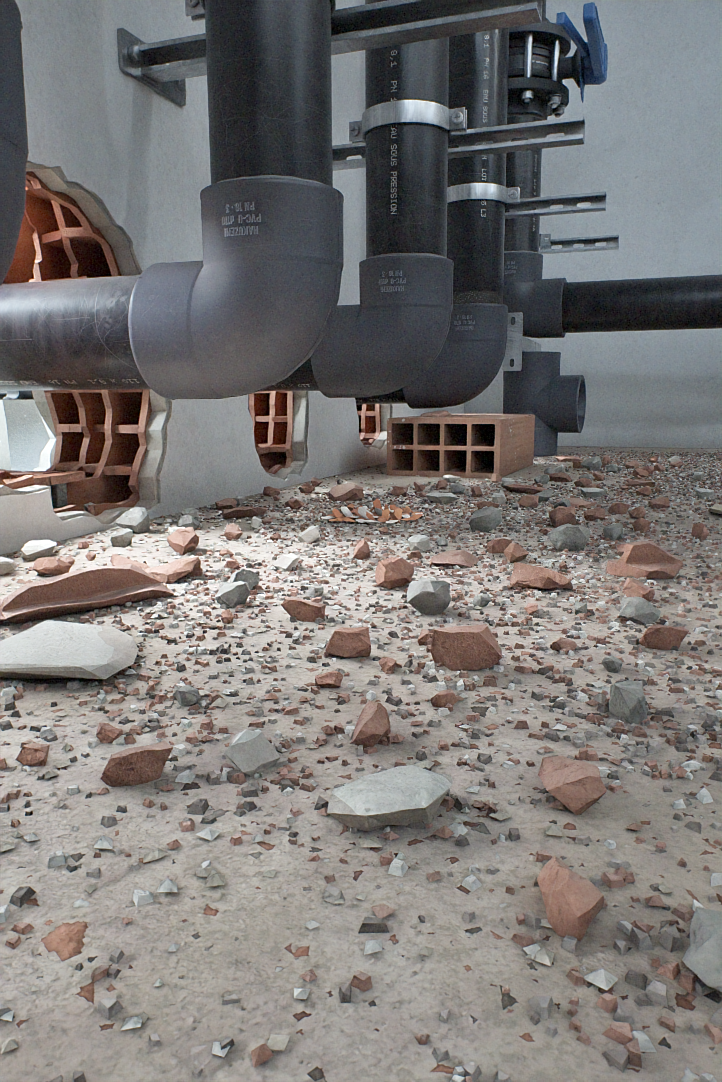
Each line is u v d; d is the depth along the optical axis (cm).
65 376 81.8
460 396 151.1
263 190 68.8
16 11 38.0
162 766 30.1
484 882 23.5
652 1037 17.8
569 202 153.3
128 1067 17.0
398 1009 18.6
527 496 102.2
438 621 49.8
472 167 141.9
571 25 156.7
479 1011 18.5
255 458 117.2
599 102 209.5
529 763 30.8
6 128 37.1
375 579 61.4
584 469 154.1
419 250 107.5
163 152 92.6
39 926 21.6
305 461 134.5
